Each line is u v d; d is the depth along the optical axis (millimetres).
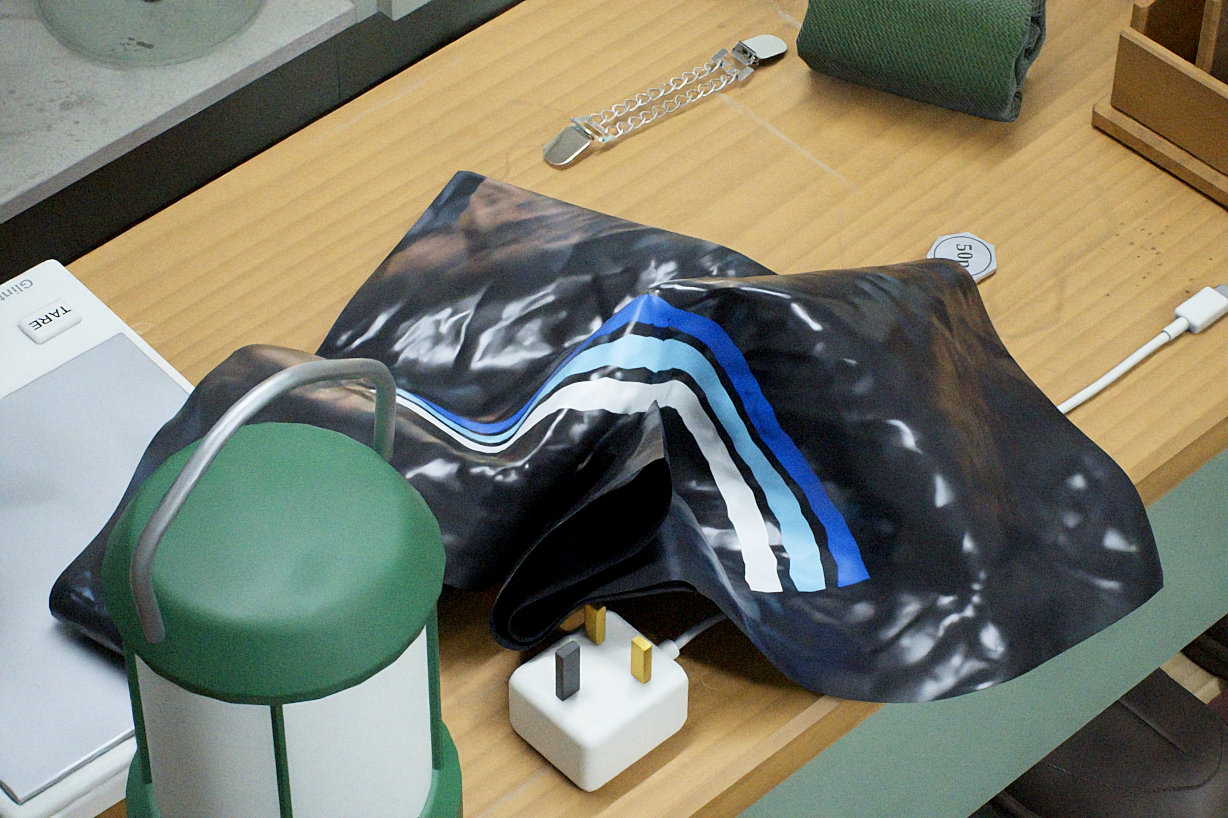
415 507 1045
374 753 1061
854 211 1382
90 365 1282
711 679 1221
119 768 1166
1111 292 1353
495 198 1376
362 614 1016
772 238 1371
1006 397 1292
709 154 1404
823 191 1390
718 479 1275
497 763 1195
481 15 2806
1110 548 1273
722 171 1397
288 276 1354
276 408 1228
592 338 1231
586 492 1228
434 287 1333
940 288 1289
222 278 1352
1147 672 1420
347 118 1415
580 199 1385
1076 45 1451
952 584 1224
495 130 1412
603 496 1221
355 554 1023
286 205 1381
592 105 1423
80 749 1163
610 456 1242
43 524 1230
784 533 1260
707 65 1440
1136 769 1614
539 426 1209
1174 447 1302
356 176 1392
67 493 1240
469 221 1363
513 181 1391
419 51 2776
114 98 2535
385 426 1054
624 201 1384
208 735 1043
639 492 1210
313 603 1012
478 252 1346
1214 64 1369
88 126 2515
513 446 1217
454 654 1227
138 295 1346
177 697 1039
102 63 2561
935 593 1226
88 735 1167
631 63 1440
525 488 1200
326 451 1050
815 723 1214
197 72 2556
